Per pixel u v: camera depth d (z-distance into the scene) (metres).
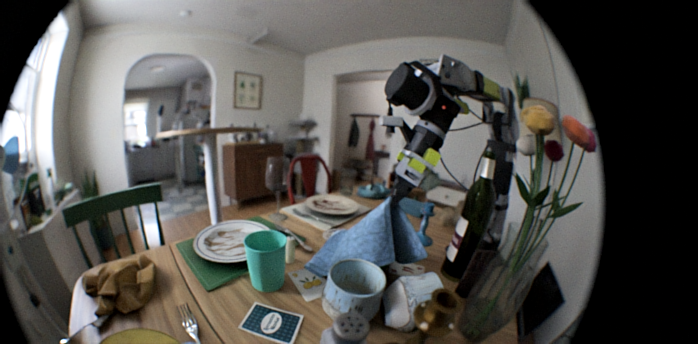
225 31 1.829
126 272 0.260
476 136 1.529
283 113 3.016
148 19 1.021
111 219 1.564
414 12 1.094
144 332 0.174
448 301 0.135
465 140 1.647
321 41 2.285
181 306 0.255
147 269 0.293
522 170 0.599
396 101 0.237
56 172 0.705
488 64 1.082
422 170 0.239
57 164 0.730
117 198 0.504
